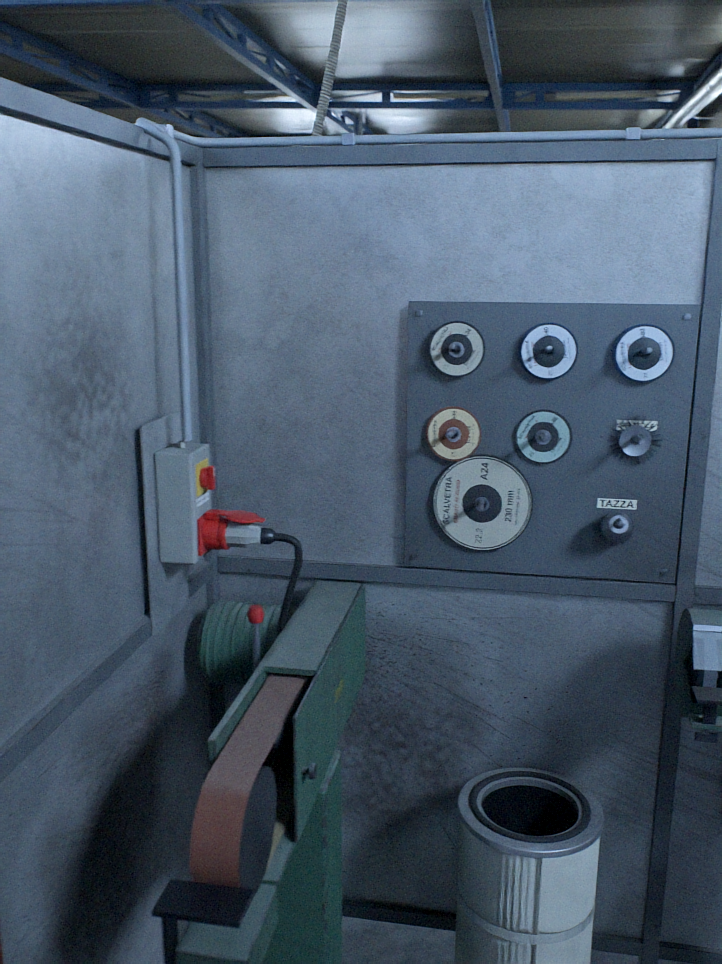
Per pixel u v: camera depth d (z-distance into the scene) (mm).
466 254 1973
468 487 2057
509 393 2003
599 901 2285
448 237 1972
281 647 1790
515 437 2017
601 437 1989
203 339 2067
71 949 1609
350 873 2401
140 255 1755
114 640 1722
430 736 2263
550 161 1882
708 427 1948
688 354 1915
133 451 1766
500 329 1974
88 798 1642
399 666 2233
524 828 2164
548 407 1995
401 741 2281
